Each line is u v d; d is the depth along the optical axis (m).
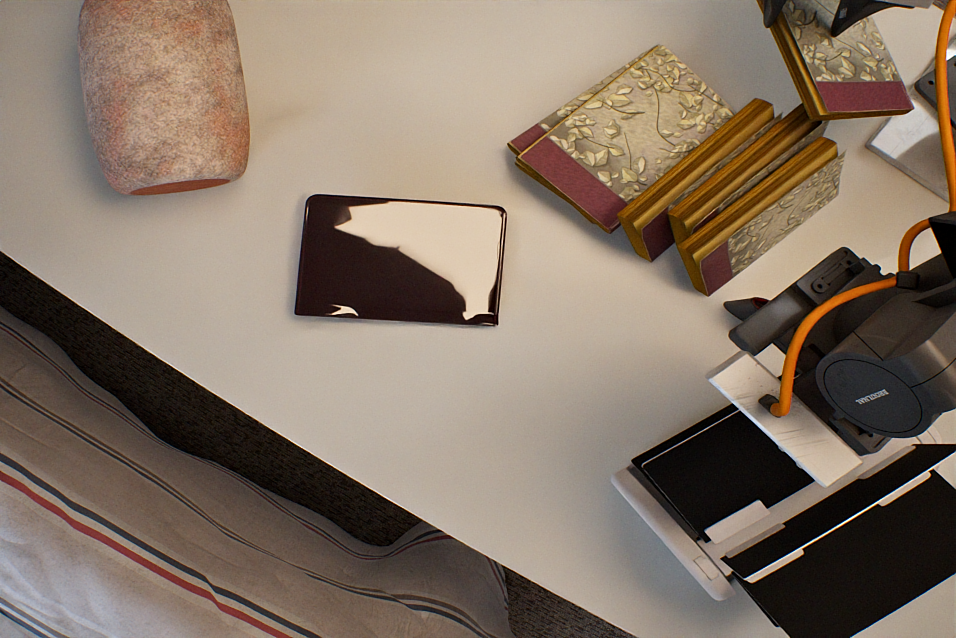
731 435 0.658
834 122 0.847
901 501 0.666
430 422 0.837
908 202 0.844
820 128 0.747
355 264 0.822
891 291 0.434
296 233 0.845
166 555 1.049
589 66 0.850
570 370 0.839
